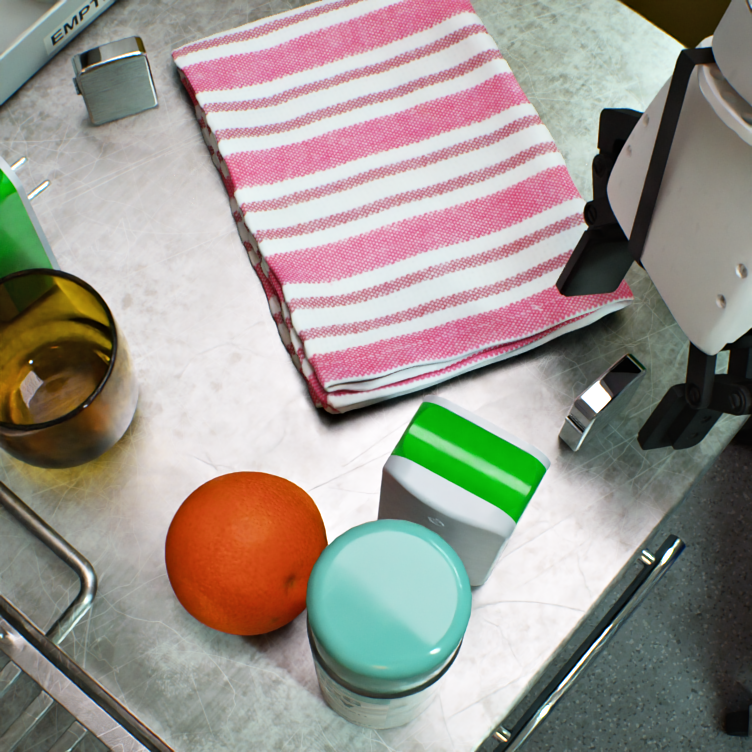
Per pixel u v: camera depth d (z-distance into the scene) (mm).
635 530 662
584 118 727
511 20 745
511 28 743
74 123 716
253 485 595
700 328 533
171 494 659
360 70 717
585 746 1515
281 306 668
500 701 635
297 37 719
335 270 682
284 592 591
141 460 663
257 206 683
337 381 643
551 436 674
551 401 679
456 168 702
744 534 1592
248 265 695
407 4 721
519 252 688
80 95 722
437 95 712
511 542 658
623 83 735
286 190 692
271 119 707
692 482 670
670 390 565
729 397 539
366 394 654
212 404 673
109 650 636
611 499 666
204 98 694
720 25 477
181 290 690
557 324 668
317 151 703
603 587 653
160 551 651
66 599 642
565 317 667
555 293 673
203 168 710
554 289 675
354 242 688
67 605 641
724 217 505
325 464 666
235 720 629
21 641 604
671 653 1549
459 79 715
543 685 1533
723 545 1588
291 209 689
